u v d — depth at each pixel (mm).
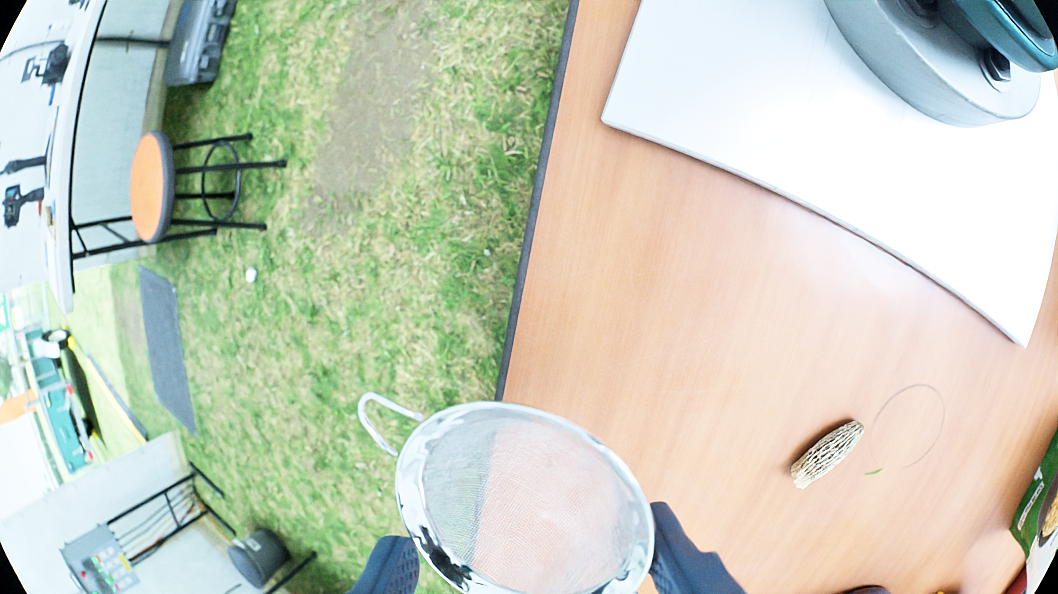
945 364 167
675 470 236
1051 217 106
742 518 227
